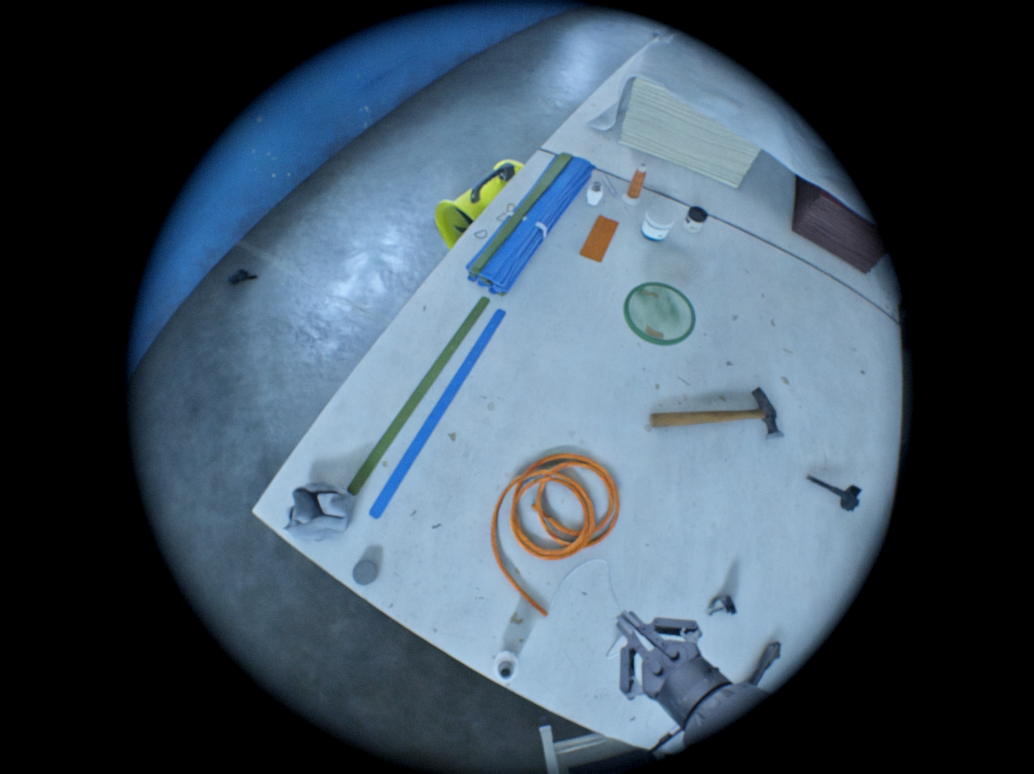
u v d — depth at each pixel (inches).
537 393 27.42
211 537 49.00
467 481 24.78
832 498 24.50
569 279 31.70
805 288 32.33
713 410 26.44
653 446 25.98
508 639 21.03
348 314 64.91
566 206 34.44
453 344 28.80
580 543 23.36
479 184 53.34
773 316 30.82
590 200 35.16
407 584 22.14
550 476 25.02
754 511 24.21
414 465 25.12
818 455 25.83
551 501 24.37
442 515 23.87
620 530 23.70
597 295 31.09
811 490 24.76
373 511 23.73
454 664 44.24
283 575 47.67
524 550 23.13
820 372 28.71
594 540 23.19
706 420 25.93
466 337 29.21
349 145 85.64
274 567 48.02
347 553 22.73
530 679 20.13
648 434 26.33
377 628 45.64
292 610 45.87
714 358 28.93
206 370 60.04
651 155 39.38
